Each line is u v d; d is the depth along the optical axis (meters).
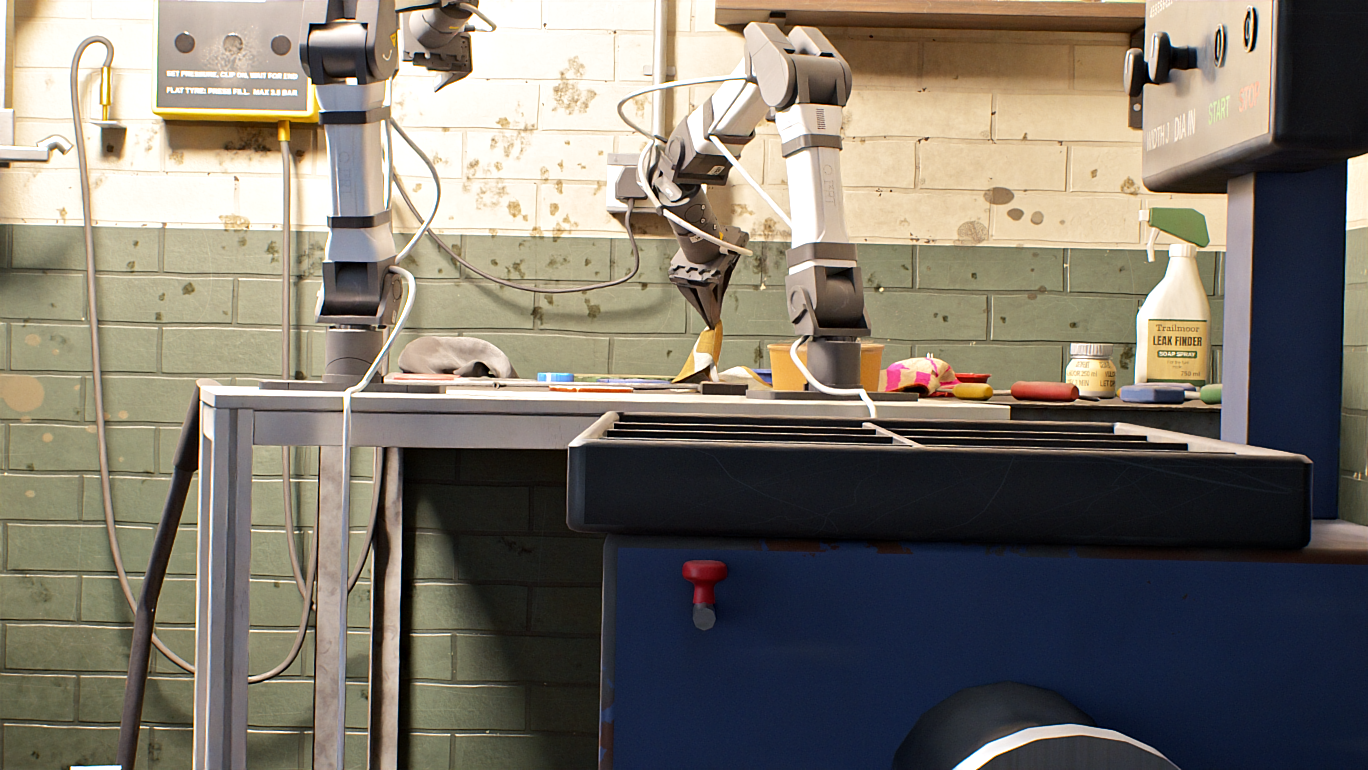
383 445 2.631
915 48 3.740
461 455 3.755
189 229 3.750
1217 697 1.353
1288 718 1.353
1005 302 3.747
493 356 3.584
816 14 3.603
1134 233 3.744
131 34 3.745
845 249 2.910
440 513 3.756
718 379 3.240
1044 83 3.741
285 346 3.702
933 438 1.628
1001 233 3.745
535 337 3.751
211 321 3.752
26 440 3.757
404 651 3.761
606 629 1.356
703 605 1.315
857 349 2.886
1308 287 1.599
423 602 3.759
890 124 3.743
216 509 2.591
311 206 3.748
